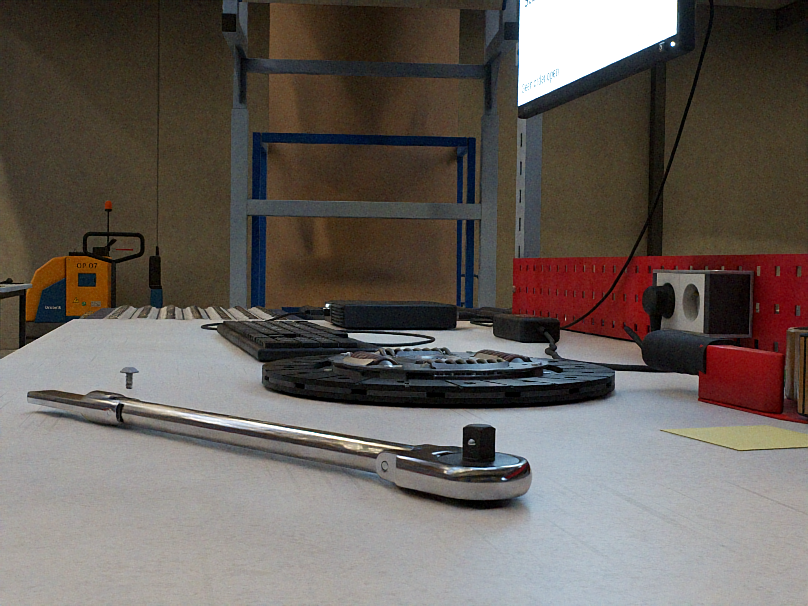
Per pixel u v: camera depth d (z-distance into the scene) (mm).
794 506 449
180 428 586
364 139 3544
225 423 560
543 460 549
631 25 1234
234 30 3046
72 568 342
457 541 383
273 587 325
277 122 3703
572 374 836
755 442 612
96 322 1749
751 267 1151
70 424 646
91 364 1028
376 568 348
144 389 831
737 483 497
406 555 364
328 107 3713
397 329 1681
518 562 357
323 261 3693
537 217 1946
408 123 3733
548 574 344
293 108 3705
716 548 379
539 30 1546
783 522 420
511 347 1333
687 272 1184
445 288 3716
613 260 1513
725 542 388
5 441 582
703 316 1148
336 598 316
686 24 1117
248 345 1145
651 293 1217
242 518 413
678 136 1355
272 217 3690
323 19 3702
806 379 690
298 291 3681
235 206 3439
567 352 1266
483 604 312
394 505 440
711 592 327
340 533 392
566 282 1694
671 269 1336
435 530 399
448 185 3737
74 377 910
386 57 3721
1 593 316
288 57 3699
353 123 3721
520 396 755
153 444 579
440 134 3742
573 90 1415
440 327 1676
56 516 412
